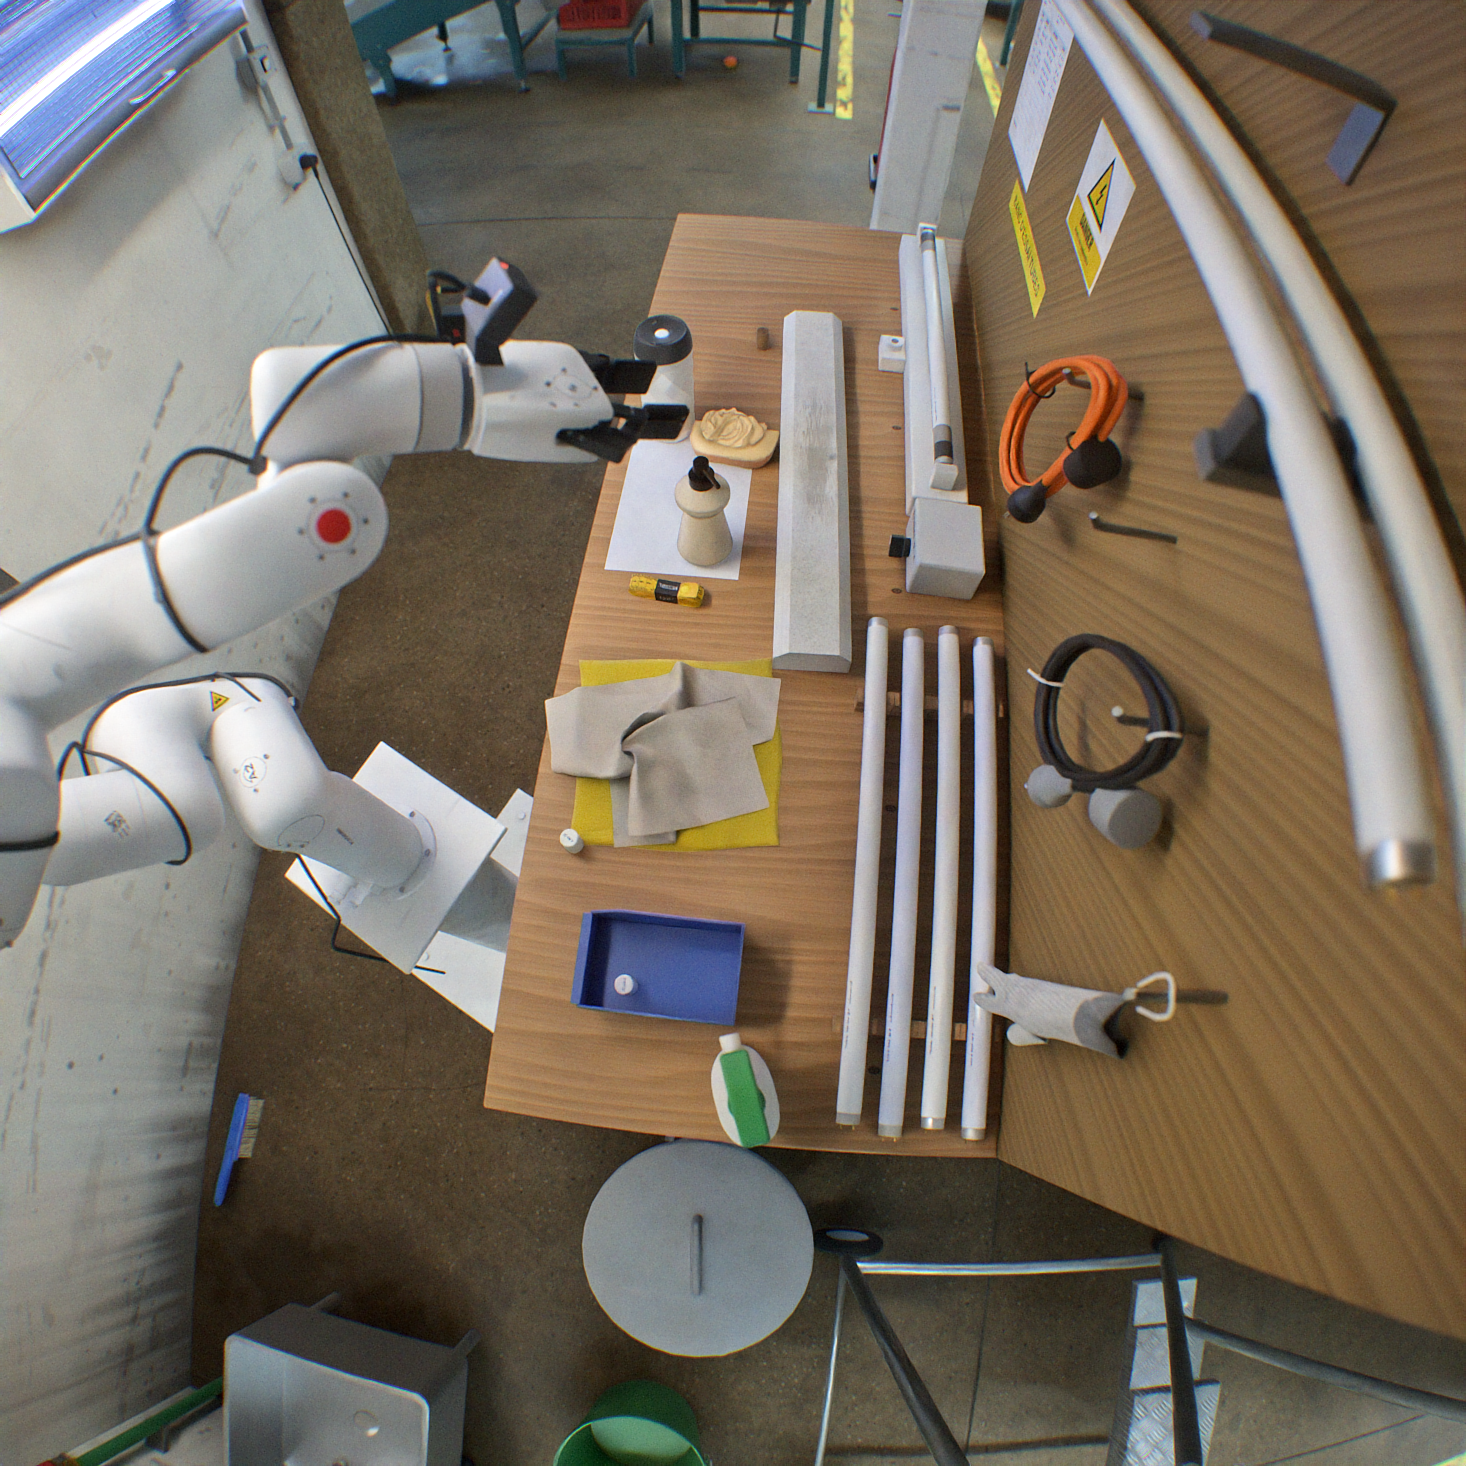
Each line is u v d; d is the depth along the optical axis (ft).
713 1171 3.725
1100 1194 1.675
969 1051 2.497
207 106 3.374
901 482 3.477
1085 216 2.258
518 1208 4.832
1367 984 0.955
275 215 4.455
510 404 1.552
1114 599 2.091
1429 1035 0.803
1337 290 1.045
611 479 3.465
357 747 6.050
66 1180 3.353
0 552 2.910
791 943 2.737
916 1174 4.952
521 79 10.041
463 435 1.622
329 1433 3.651
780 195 8.873
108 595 1.186
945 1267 4.295
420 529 6.828
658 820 2.818
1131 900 1.822
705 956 2.705
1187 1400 2.150
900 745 3.009
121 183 2.981
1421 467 0.895
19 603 1.137
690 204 8.770
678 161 9.218
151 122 2.995
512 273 1.395
